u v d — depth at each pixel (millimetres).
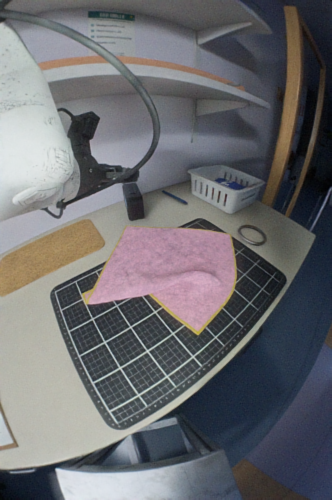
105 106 366
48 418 146
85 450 119
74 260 381
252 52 414
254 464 378
